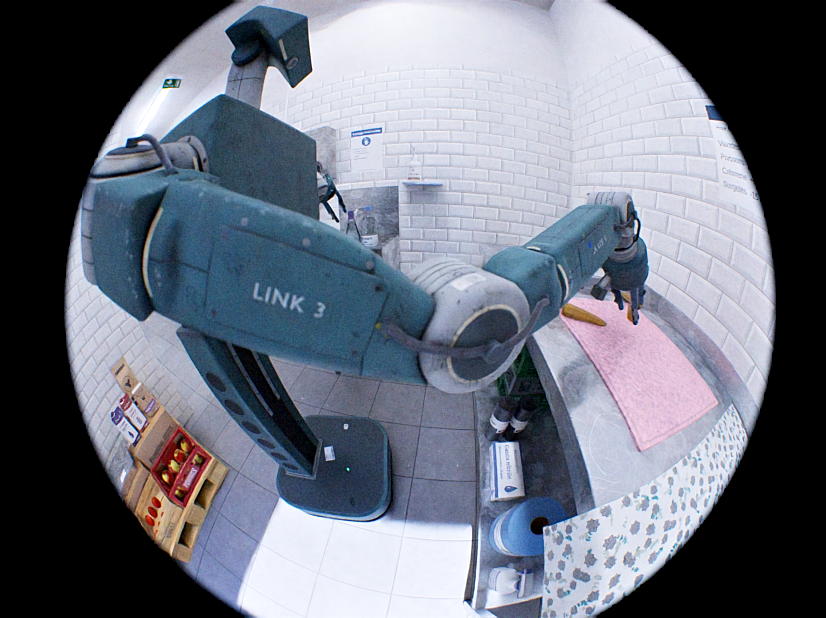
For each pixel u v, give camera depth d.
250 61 0.098
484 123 0.899
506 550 0.304
